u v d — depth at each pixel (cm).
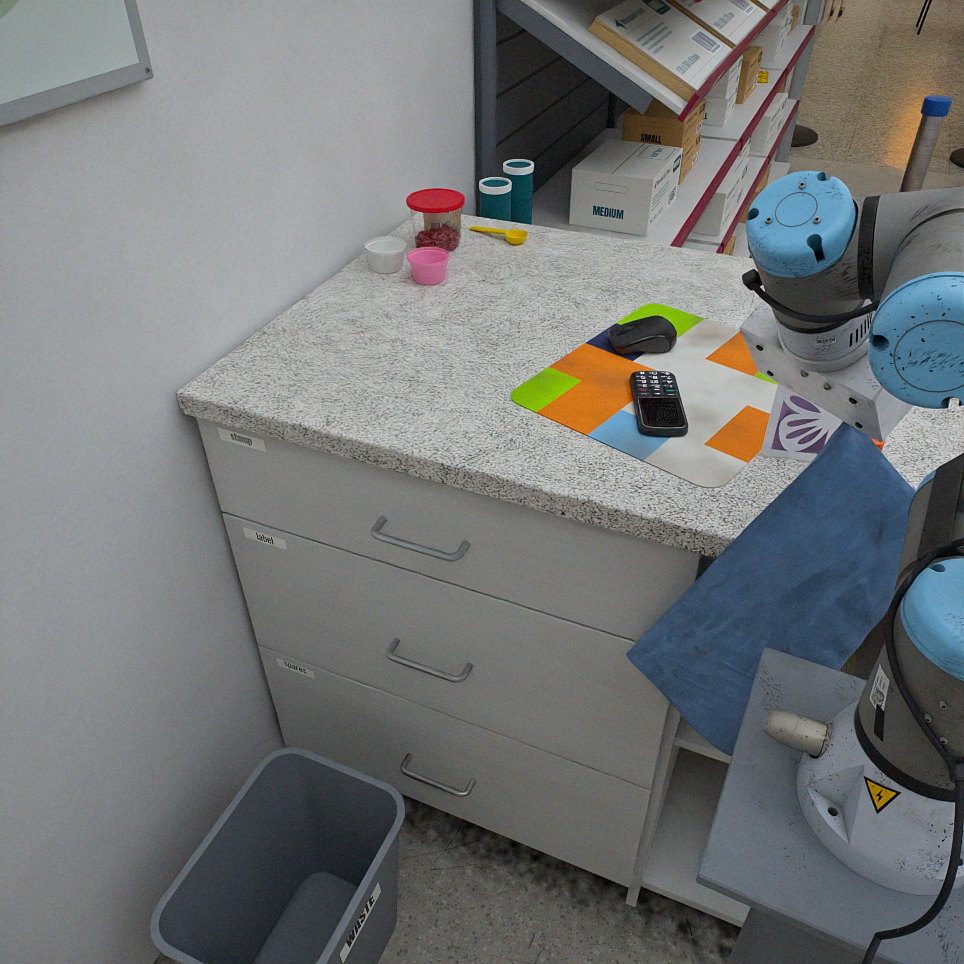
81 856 115.4
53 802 107.6
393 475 102.8
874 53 674.8
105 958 126.4
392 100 141.5
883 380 40.3
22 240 83.6
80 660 105.8
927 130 203.0
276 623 134.9
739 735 63.8
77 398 95.0
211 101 102.8
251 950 137.4
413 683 128.6
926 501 58.5
